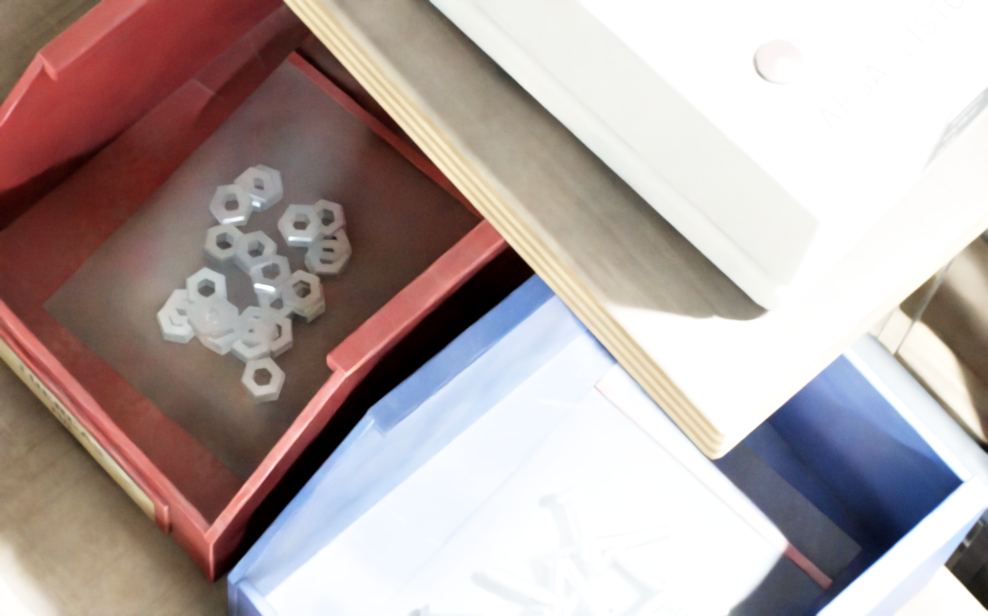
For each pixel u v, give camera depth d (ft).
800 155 1.502
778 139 1.505
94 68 2.255
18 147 2.258
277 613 2.161
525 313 2.131
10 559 2.274
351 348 2.111
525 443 2.326
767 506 2.319
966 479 2.113
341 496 2.193
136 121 2.401
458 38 1.696
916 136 1.530
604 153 1.640
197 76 2.422
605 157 1.642
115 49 2.258
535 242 1.665
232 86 2.421
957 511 2.101
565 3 1.543
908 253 1.667
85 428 2.229
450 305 2.179
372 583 2.275
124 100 2.348
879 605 2.110
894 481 2.216
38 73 2.183
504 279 2.245
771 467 2.334
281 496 2.225
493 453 2.321
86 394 2.211
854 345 3.501
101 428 2.212
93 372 2.321
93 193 2.377
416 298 2.129
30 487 2.296
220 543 2.191
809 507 2.322
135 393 2.317
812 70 1.521
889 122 1.513
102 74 2.275
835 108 1.514
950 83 1.526
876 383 2.135
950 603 2.318
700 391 1.627
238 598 2.194
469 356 2.116
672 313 1.643
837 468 2.290
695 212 1.609
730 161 1.524
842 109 1.512
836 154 1.504
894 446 2.174
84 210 2.371
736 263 1.609
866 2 1.538
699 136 1.532
